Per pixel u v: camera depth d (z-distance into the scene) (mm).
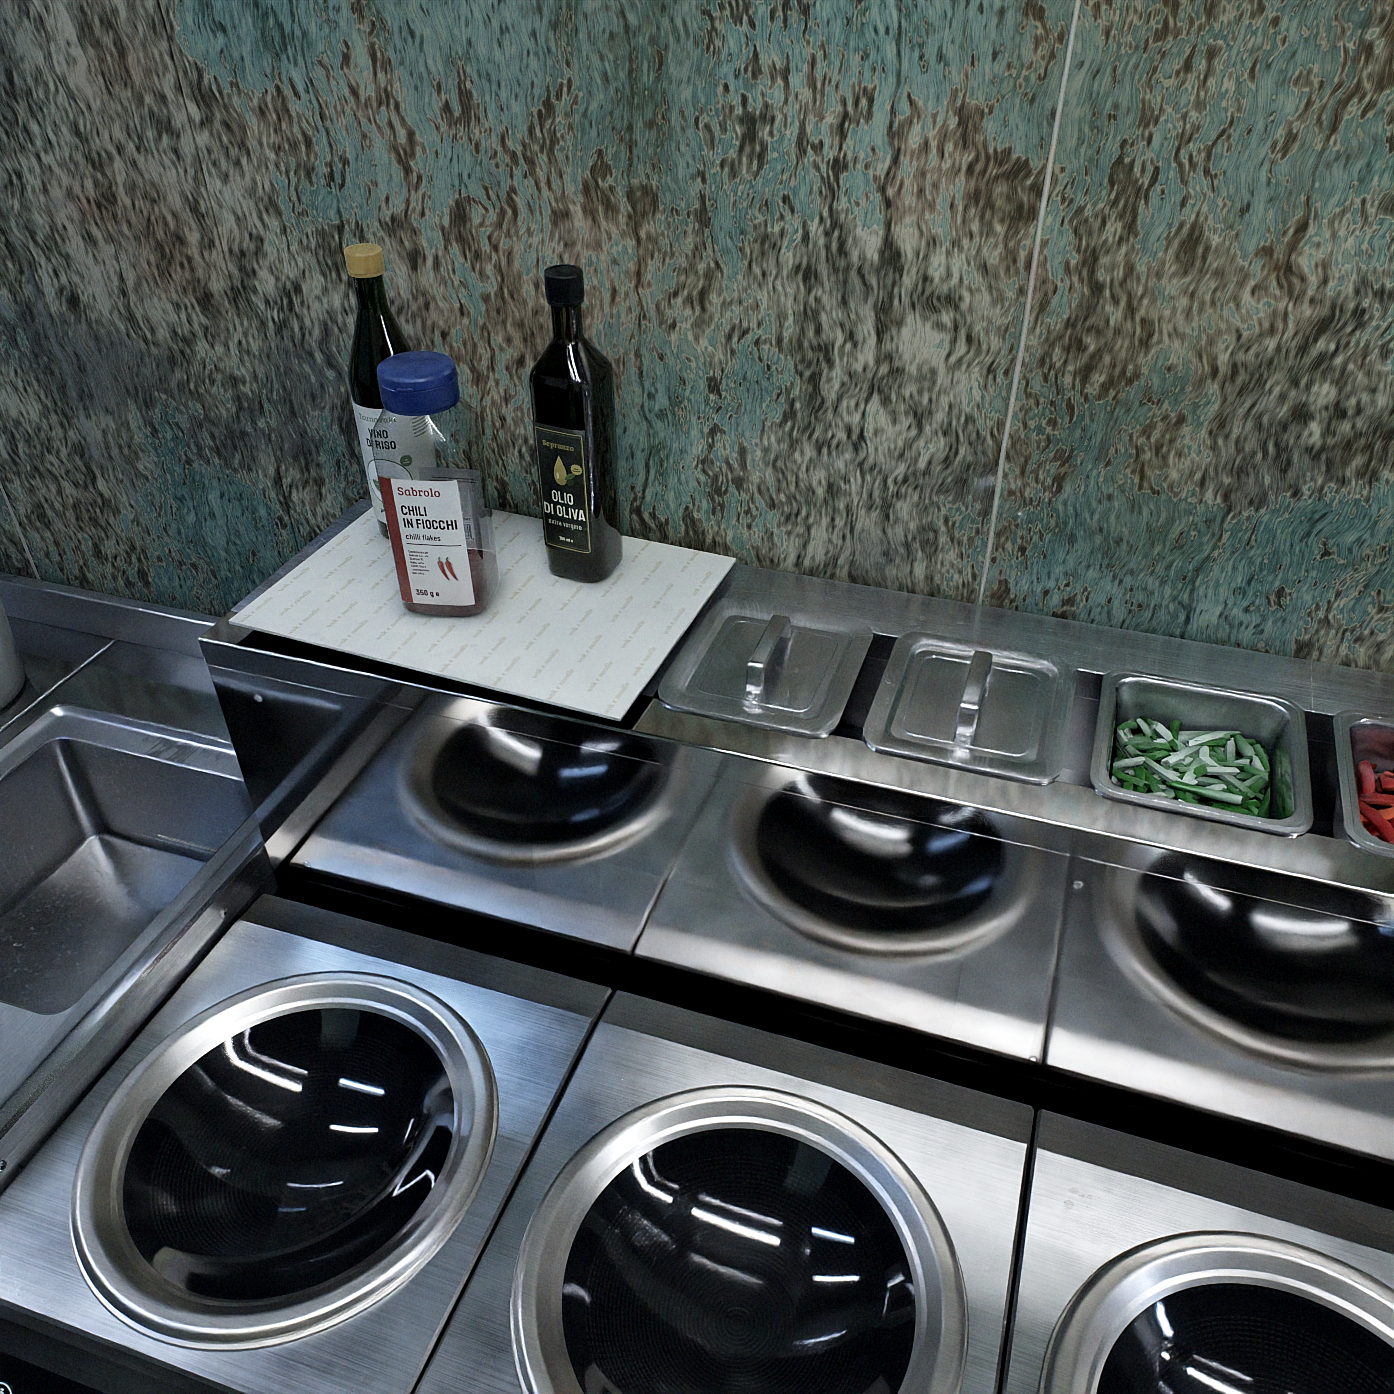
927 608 1162
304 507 1397
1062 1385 895
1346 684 1060
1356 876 880
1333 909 888
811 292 1053
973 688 1013
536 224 1101
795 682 1071
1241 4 840
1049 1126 1078
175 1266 1000
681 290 1091
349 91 1087
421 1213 1014
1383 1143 1011
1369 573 1037
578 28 991
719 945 1148
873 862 1017
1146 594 1114
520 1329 929
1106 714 1025
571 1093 1105
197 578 1528
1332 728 1034
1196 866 906
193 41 1109
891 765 981
